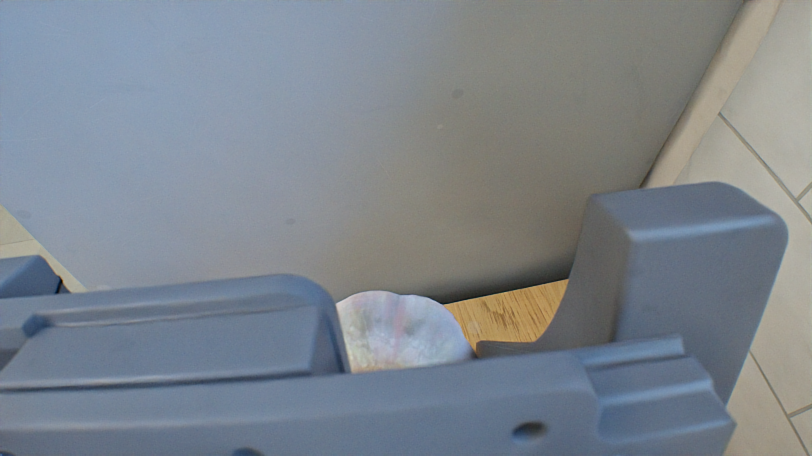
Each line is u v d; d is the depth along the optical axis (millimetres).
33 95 199
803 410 249
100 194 257
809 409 244
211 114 233
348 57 225
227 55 209
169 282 339
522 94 269
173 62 205
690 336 52
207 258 326
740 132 274
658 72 277
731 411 311
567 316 66
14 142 215
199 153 251
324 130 258
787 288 254
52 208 256
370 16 210
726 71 284
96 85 204
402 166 296
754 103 259
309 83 232
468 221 361
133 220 279
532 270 454
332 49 220
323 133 260
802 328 246
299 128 253
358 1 203
